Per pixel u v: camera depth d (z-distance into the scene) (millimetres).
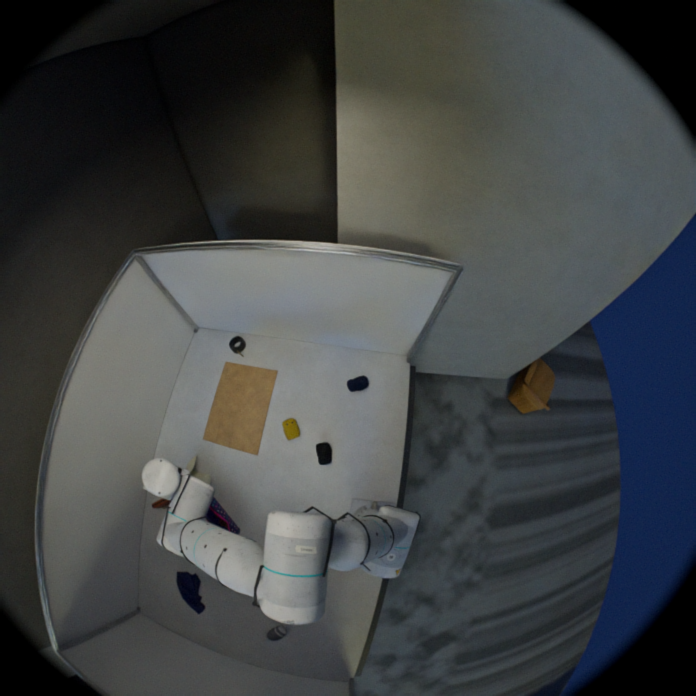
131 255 709
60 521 359
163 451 989
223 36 391
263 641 564
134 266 754
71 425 509
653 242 344
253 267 785
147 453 926
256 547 317
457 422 1810
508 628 840
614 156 228
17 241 288
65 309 576
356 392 1122
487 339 1322
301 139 986
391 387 1128
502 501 1476
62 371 582
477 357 1551
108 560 514
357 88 360
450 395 1914
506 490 1514
